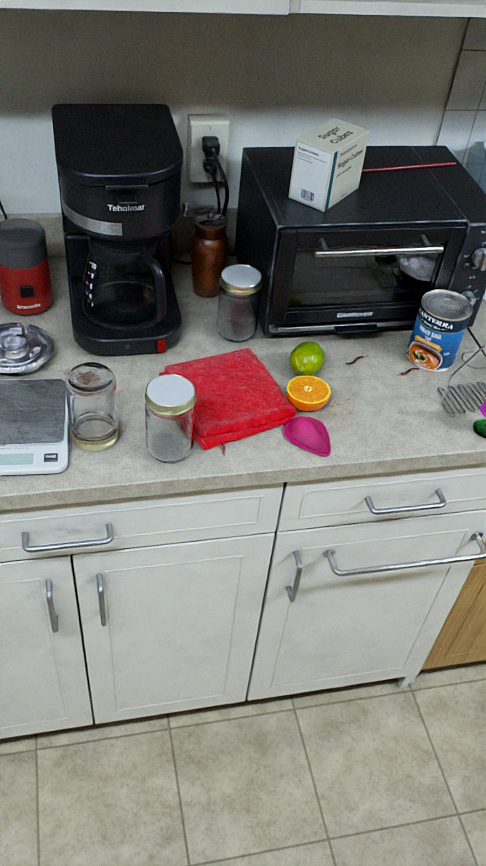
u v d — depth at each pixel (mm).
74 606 1361
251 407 1247
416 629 1685
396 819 1723
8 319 1378
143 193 1125
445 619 1677
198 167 1442
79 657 1490
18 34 1253
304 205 1271
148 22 1278
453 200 1326
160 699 1684
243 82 1380
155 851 1637
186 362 1325
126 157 1131
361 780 1777
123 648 1498
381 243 1265
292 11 1019
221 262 1422
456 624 1729
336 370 1354
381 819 1721
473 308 1410
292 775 1772
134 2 957
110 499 1174
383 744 1841
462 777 1801
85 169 1096
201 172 1450
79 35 1272
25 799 1688
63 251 1516
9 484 1114
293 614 1533
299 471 1191
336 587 1491
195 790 1731
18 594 1303
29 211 1475
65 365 1305
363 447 1227
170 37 1302
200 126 1386
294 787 1754
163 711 1729
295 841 1674
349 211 1269
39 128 1367
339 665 1737
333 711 1888
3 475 1119
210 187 1513
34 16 1239
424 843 1693
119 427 1213
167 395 1092
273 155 1388
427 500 1341
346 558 1423
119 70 1324
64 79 1316
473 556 1412
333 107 1446
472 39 1397
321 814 1717
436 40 1393
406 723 1882
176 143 1176
